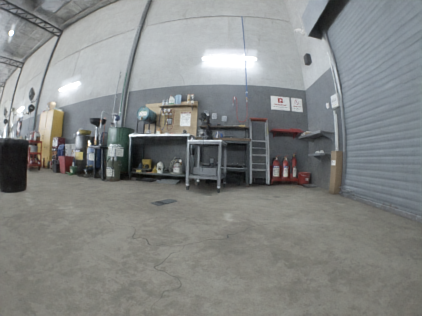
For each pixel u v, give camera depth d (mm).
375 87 1037
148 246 702
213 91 3230
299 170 3019
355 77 1347
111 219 958
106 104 3554
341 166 1823
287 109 3044
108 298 320
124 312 286
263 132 3112
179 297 394
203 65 3257
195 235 878
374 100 1093
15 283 162
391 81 785
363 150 1345
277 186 2695
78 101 3706
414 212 546
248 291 425
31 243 404
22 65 4611
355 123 1477
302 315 274
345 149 1677
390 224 639
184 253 677
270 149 3095
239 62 3164
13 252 278
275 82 3074
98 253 548
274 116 3083
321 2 1243
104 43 3638
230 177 3018
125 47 3523
